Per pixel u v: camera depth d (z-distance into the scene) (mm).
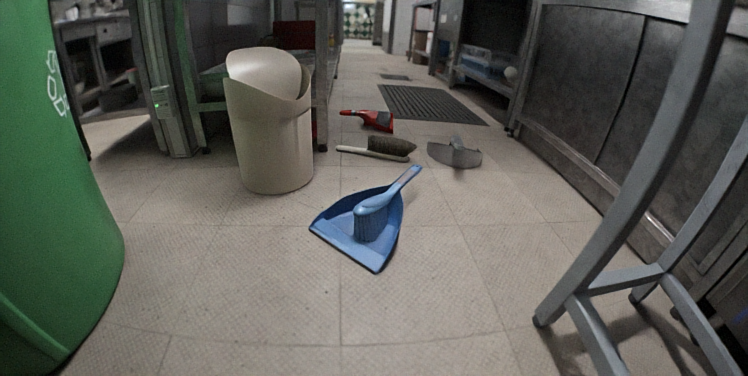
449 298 538
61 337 289
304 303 512
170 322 434
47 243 276
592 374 372
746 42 202
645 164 250
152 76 757
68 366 293
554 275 589
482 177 966
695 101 171
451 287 562
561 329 465
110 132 1235
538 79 1071
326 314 496
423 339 461
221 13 1056
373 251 621
